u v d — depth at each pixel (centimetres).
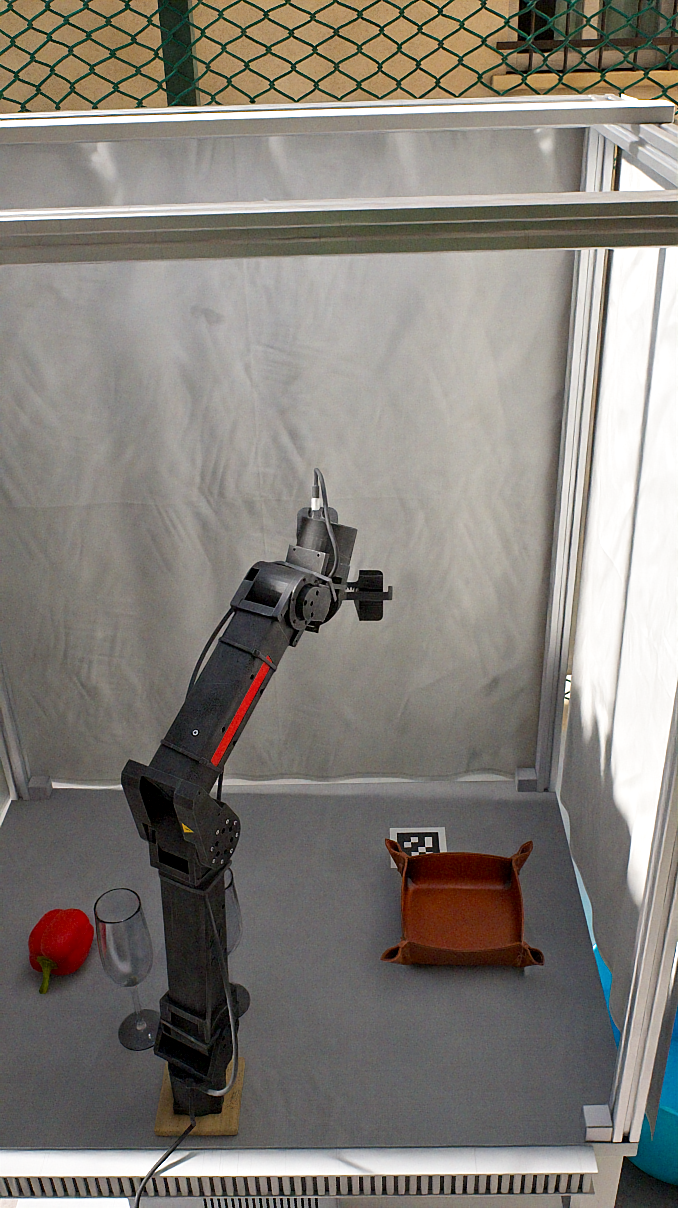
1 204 124.0
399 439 138.8
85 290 129.8
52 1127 118.7
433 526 144.7
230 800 164.9
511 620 152.9
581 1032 127.3
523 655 155.3
